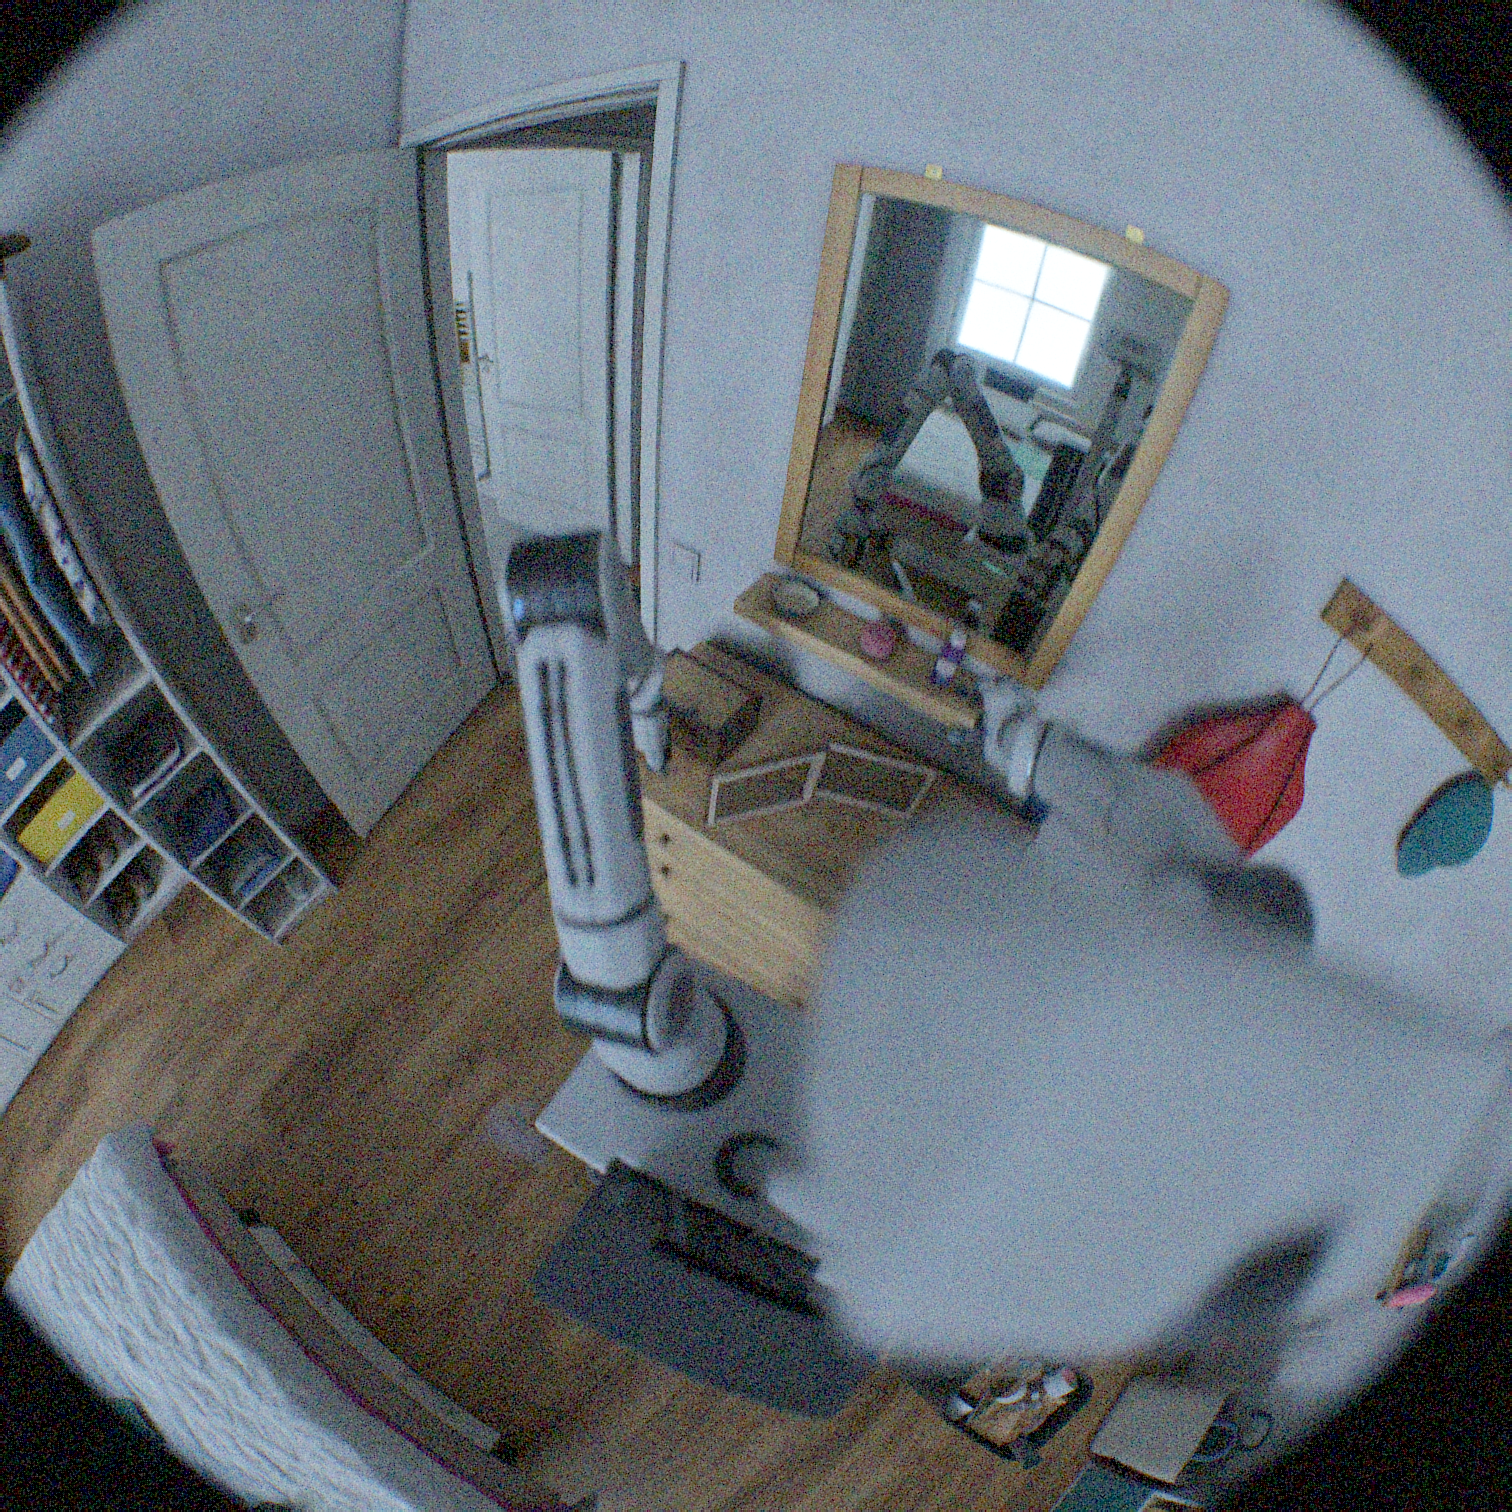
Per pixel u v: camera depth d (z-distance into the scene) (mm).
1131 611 794
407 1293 868
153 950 1336
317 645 1396
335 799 1640
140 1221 422
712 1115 611
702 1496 488
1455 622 376
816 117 555
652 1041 491
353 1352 581
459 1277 951
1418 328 230
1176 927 52
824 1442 655
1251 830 750
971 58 382
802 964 1215
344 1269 858
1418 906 571
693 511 1218
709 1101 610
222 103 392
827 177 624
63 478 546
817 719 1296
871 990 80
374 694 1699
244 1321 399
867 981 83
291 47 400
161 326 578
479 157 1798
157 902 1391
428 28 572
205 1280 421
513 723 2282
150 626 1032
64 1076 819
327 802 1904
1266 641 655
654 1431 675
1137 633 807
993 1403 512
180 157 418
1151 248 451
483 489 3459
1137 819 310
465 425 1635
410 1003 1500
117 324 476
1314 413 430
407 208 973
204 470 853
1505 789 347
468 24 556
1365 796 617
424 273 1191
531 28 550
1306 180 229
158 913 1434
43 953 865
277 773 1652
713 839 1075
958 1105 53
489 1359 776
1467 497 284
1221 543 634
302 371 988
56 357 458
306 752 1464
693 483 1169
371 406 1247
